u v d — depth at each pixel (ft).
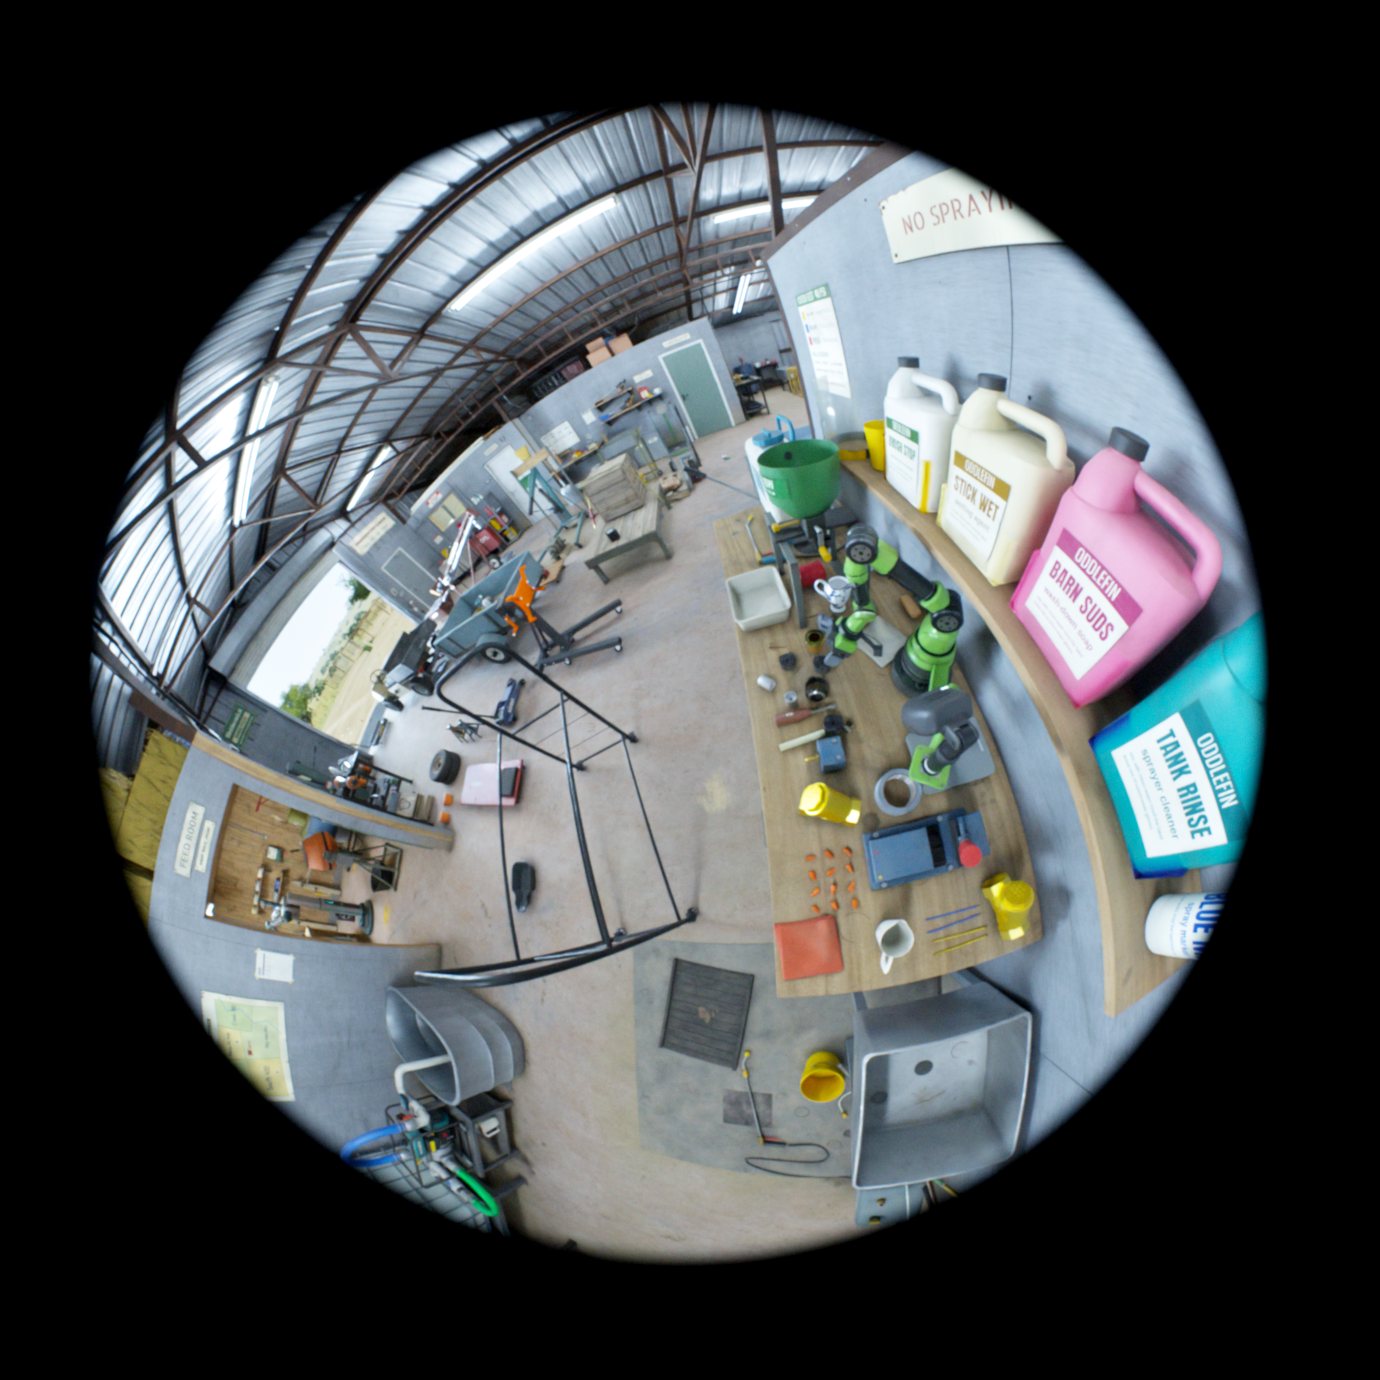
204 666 4.779
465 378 11.001
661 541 9.802
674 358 13.363
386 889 7.786
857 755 2.331
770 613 3.185
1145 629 0.292
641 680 7.871
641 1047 3.270
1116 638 0.413
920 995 2.356
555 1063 3.290
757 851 4.739
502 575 11.698
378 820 5.734
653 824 5.749
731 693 6.601
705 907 4.528
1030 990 0.752
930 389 0.951
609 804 6.371
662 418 16.991
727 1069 2.666
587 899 5.351
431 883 7.203
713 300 12.810
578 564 13.421
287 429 3.994
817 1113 1.673
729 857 4.867
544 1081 3.012
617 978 4.228
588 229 3.806
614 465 9.458
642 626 8.985
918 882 1.615
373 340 4.011
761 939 3.897
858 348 1.583
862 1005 1.786
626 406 16.089
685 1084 2.632
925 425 1.050
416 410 10.679
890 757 2.194
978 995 1.118
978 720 1.950
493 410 17.599
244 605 7.383
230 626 6.184
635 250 5.849
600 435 17.769
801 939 1.745
